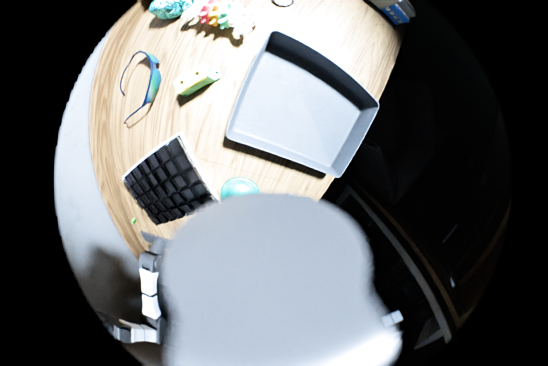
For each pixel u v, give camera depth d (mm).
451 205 2800
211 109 209
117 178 198
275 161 298
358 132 260
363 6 90
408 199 2435
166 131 201
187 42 116
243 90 179
